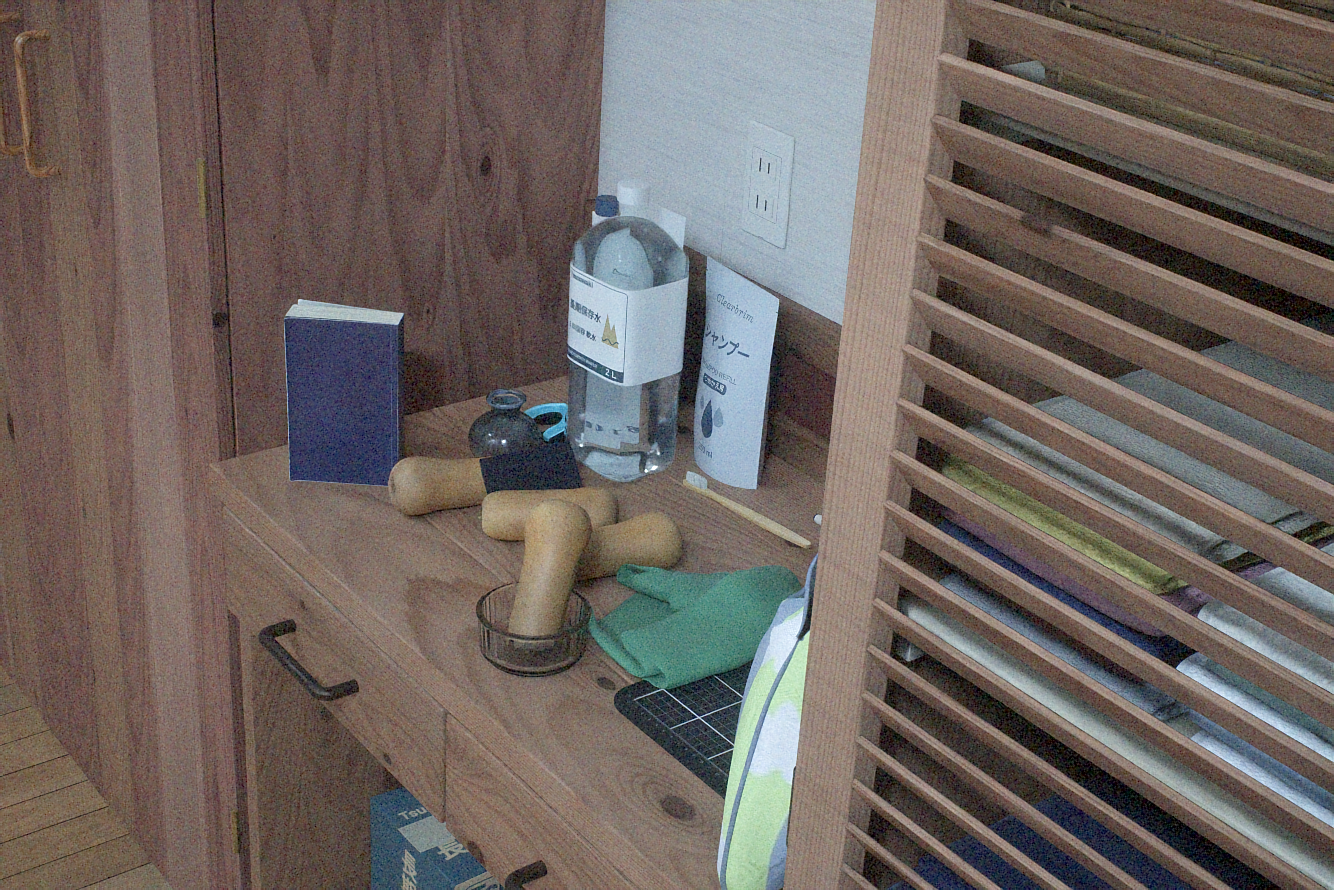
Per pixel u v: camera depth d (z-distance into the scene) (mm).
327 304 1892
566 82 2149
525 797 1557
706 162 2058
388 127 2032
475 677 1631
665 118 2100
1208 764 926
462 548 1832
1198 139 849
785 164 1942
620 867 1459
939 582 1168
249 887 2331
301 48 1935
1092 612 1064
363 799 2219
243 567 1940
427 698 1664
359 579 1766
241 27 1887
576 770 1520
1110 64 886
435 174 2091
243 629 2037
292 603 1858
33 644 2809
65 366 2411
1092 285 1175
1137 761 1038
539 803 1540
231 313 2005
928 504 1161
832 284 1937
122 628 2461
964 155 979
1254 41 825
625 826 1460
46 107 2246
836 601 1129
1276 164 821
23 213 2401
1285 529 1058
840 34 1844
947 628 1149
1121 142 893
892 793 1257
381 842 2207
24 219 2403
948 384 1022
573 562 1653
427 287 2143
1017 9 916
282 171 1976
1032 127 995
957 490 1024
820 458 1986
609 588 1776
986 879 1081
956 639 1138
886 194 1015
